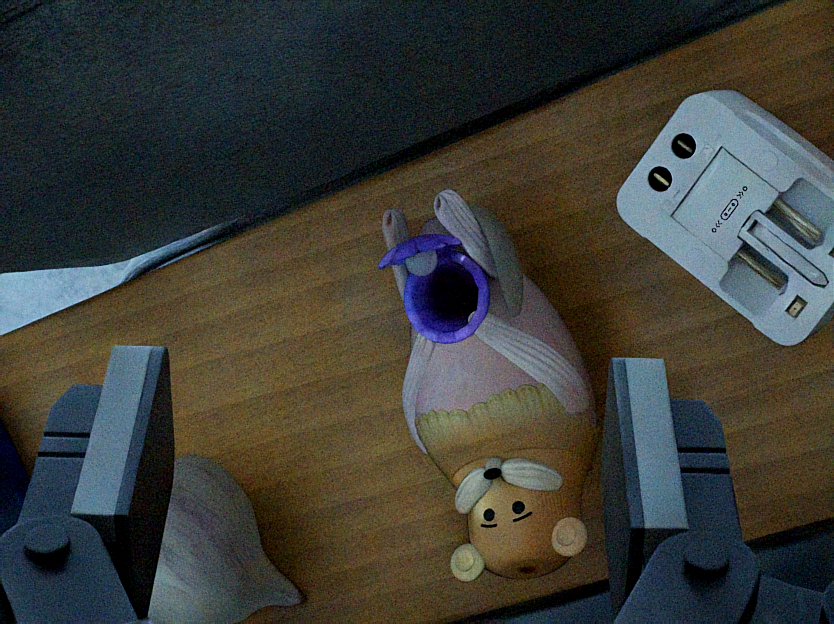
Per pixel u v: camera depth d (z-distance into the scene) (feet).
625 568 0.774
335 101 2.631
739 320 2.191
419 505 2.363
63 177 2.518
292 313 2.393
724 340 2.200
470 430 2.106
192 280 2.437
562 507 2.113
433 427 2.130
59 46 1.962
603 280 2.243
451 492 2.346
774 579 0.753
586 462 2.159
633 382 0.835
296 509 2.425
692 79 2.176
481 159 2.278
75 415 0.831
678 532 0.757
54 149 2.337
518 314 2.110
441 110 2.828
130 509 0.764
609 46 2.872
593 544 2.288
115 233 3.005
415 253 2.055
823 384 2.166
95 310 2.494
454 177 2.293
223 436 2.449
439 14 2.390
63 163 2.429
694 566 0.726
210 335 2.438
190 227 3.258
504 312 2.124
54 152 2.351
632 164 2.213
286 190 3.156
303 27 2.210
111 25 1.944
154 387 0.826
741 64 2.154
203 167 2.756
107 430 0.801
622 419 0.813
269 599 2.396
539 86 2.972
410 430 2.195
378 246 2.340
